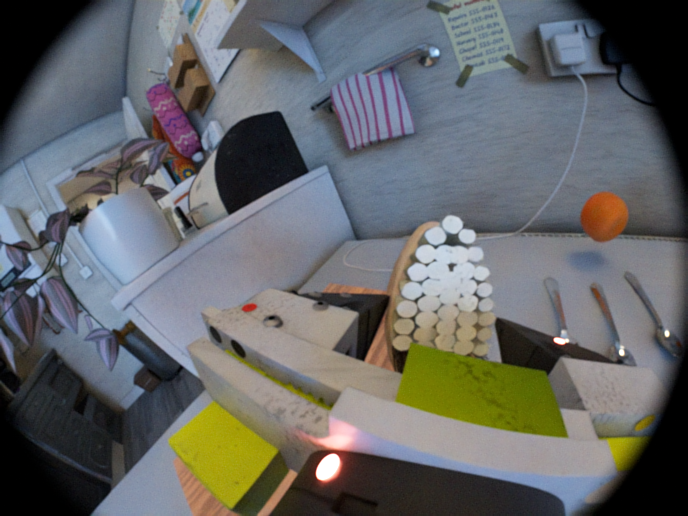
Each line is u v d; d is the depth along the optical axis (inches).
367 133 14.32
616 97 4.56
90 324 7.10
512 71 8.30
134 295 9.67
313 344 2.04
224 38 10.40
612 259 6.29
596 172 8.24
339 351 2.23
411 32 9.96
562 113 7.87
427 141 15.11
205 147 30.13
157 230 11.43
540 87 7.83
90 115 36.27
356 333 2.74
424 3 7.96
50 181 32.25
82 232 8.20
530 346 2.28
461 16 7.50
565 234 11.29
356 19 10.83
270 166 17.06
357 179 21.50
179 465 6.84
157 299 10.83
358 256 17.94
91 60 20.35
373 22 10.53
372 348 9.59
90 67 21.86
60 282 6.35
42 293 5.45
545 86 7.57
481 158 13.45
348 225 25.21
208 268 13.35
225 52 17.70
